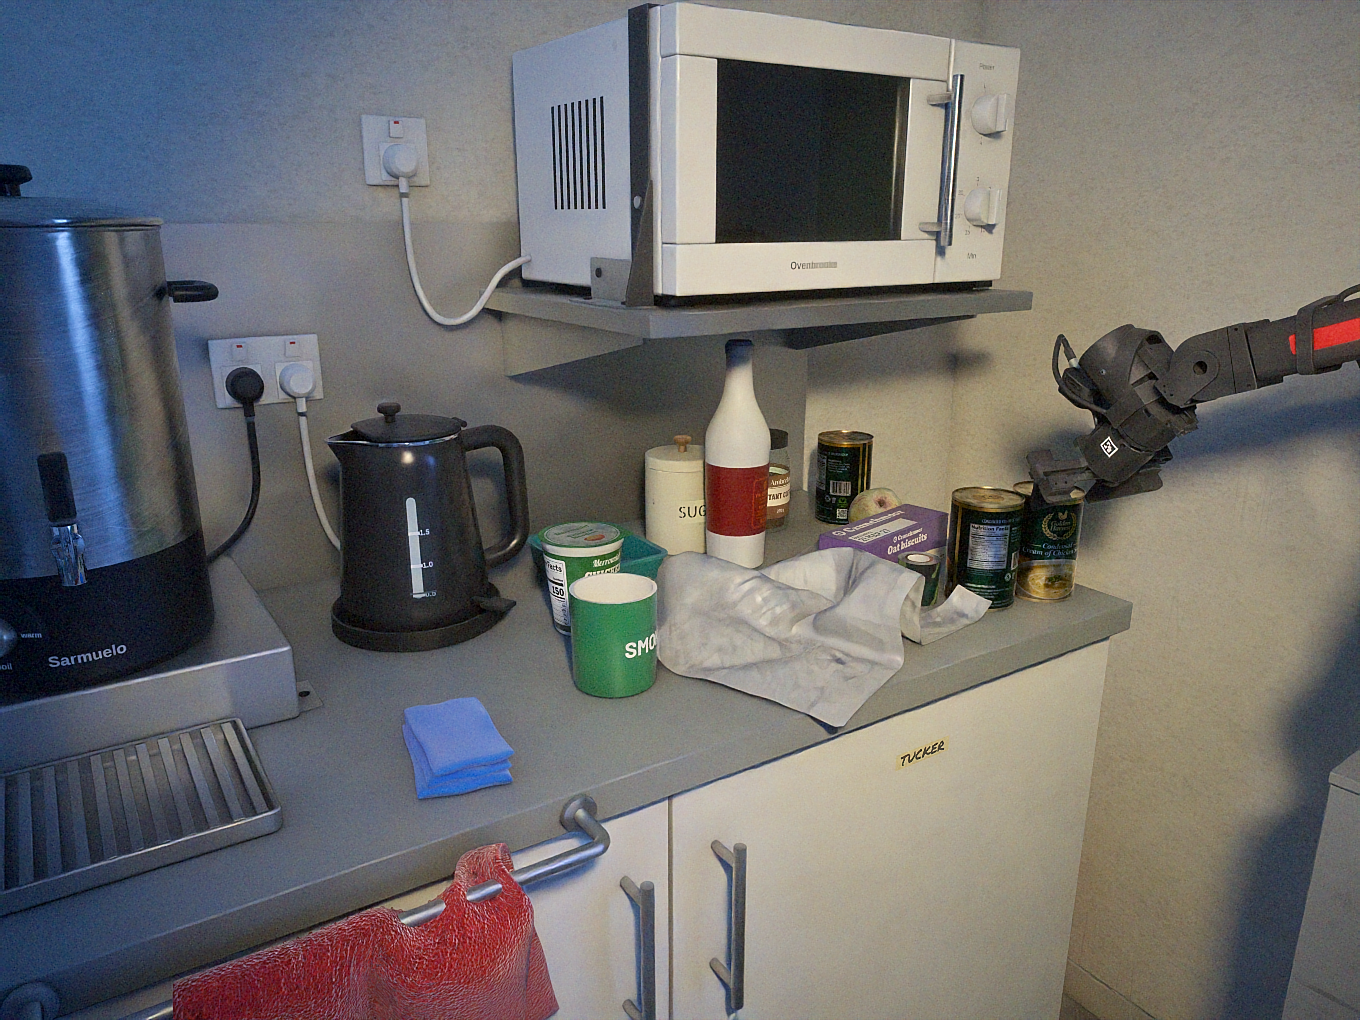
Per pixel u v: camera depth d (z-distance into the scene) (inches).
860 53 38.77
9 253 27.11
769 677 36.32
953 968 45.58
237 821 27.46
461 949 25.52
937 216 43.14
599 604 34.83
